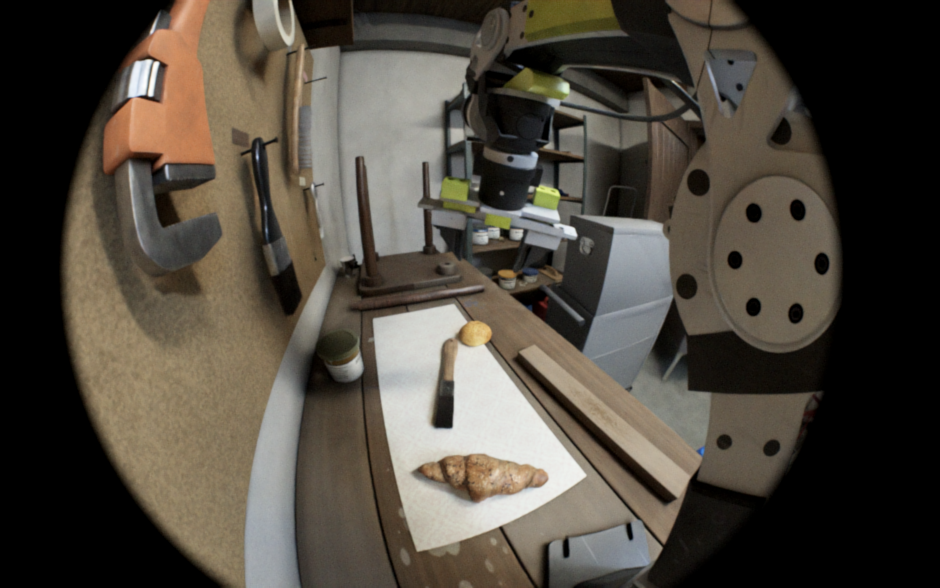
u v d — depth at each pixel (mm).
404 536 139
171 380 60
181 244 63
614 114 167
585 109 184
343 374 367
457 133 1366
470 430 292
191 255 71
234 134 148
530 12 76
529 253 280
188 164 60
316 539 110
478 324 502
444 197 248
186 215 95
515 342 492
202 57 54
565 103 192
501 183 217
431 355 459
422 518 163
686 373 1053
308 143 302
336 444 255
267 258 206
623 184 2002
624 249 650
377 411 324
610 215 2155
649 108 799
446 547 128
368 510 167
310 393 342
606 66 95
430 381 391
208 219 87
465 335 481
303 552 86
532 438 267
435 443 271
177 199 83
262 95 187
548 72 148
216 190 134
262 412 156
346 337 398
